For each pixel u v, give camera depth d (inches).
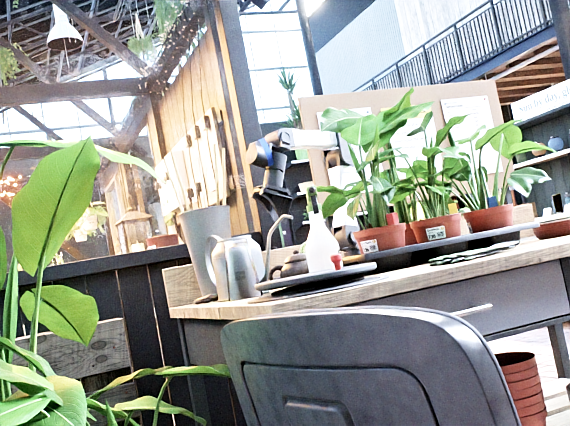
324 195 92.21
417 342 26.07
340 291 50.98
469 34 421.75
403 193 77.15
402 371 27.02
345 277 56.22
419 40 514.42
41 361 56.20
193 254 79.11
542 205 227.40
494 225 74.50
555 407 82.62
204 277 78.64
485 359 25.27
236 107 98.04
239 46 98.66
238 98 97.51
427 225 72.05
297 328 30.50
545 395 88.99
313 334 29.79
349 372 28.97
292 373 32.16
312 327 29.70
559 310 59.47
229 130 103.69
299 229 448.87
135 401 54.85
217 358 68.43
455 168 84.67
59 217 59.61
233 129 103.76
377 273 69.65
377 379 27.96
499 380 25.35
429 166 73.88
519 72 431.29
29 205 57.06
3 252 54.98
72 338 72.04
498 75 401.35
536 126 224.67
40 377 49.65
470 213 75.56
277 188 79.97
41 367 53.67
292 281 52.95
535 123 222.00
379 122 75.40
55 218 59.20
